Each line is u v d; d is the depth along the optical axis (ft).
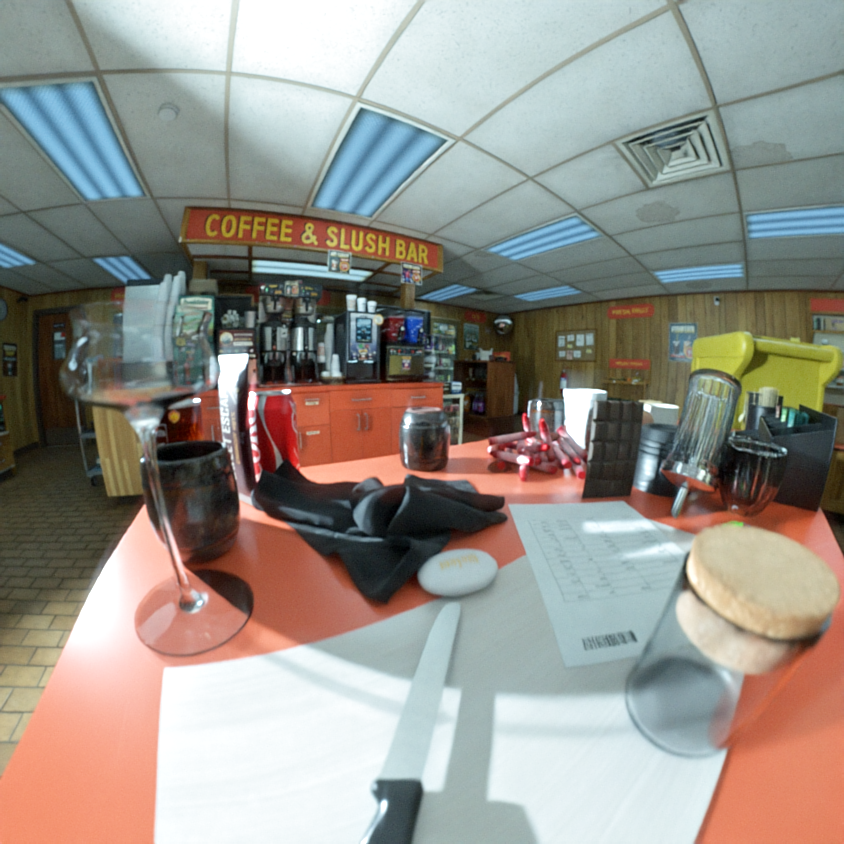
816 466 0.548
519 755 0.218
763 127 1.571
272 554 0.687
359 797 0.164
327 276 9.883
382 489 0.790
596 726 0.235
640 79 1.980
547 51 2.025
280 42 1.849
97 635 0.271
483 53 2.249
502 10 1.526
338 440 8.080
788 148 1.576
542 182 5.270
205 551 0.573
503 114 3.432
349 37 1.975
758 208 3.393
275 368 7.898
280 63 2.203
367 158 4.735
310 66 2.372
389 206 6.811
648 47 1.427
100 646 0.253
